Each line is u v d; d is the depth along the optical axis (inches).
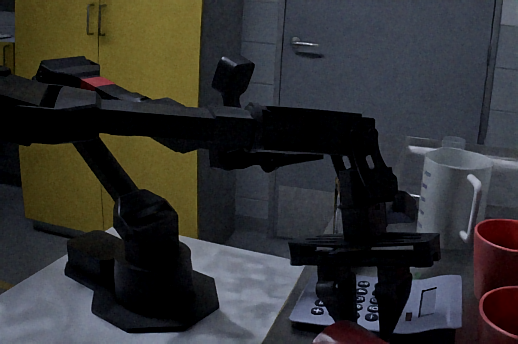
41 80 33.03
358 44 105.33
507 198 45.77
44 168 99.29
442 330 24.96
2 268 88.61
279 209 114.82
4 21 114.33
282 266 41.17
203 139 18.88
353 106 108.10
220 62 27.82
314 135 20.92
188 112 19.02
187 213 96.92
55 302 32.14
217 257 41.32
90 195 99.04
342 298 22.13
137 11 89.85
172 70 91.34
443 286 28.39
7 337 27.73
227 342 31.23
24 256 94.15
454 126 106.47
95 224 100.33
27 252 95.78
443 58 103.91
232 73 27.72
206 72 93.78
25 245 98.20
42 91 17.09
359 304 27.15
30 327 29.13
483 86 104.11
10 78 16.92
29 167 99.79
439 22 102.54
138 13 89.91
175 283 32.76
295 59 107.49
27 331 28.70
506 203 44.59
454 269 33.07
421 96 106.01
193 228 97.43
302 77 108.10
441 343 25.13
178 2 88.61
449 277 29.27
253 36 107.76
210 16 92.15
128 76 92.64
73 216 100.70
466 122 106.01
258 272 39.87
